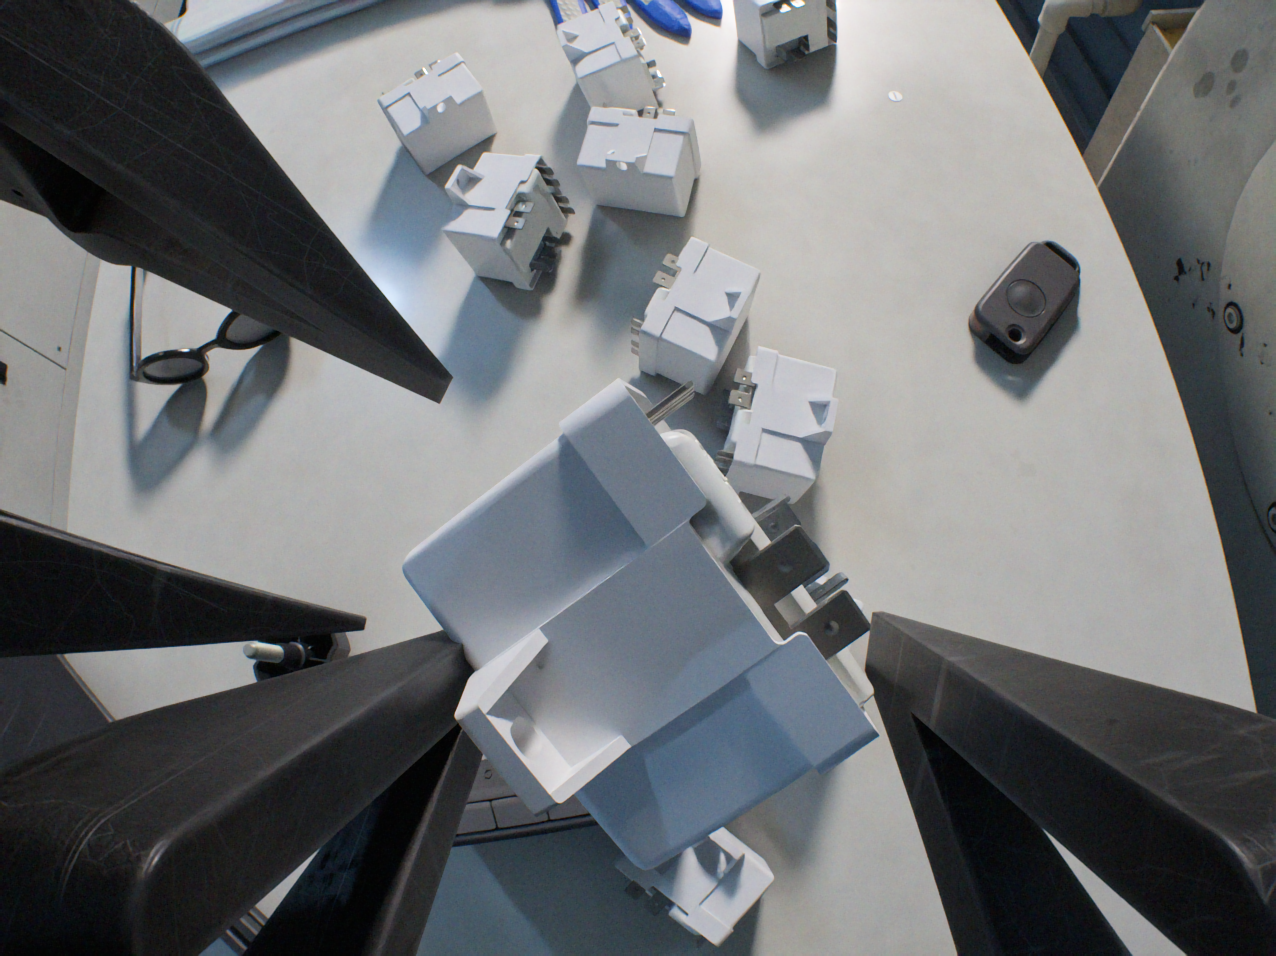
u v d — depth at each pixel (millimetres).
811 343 387
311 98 482
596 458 92
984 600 343
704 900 279
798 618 100
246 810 50
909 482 362
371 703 72
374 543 385
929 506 358
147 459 417
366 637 372
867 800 325
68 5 69
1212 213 351
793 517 134
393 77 476
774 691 92
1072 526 347
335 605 378
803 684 92
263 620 86
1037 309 363
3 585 67
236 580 388
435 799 86
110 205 102
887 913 309
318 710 68
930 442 367
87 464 423
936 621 343
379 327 96
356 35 496
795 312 393
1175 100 355
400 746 77
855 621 96
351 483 395
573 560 94
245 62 508
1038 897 71
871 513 361
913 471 364
